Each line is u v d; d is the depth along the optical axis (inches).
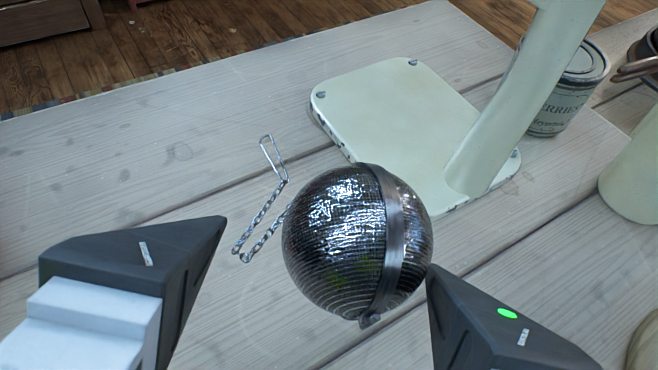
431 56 18.64
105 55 63.55
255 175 13.88
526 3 84.51
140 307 3.34
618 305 12.09
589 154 15.76
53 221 12.13
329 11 76.36
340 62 17.80
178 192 13.11
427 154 14.27
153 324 3.38
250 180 13.66
